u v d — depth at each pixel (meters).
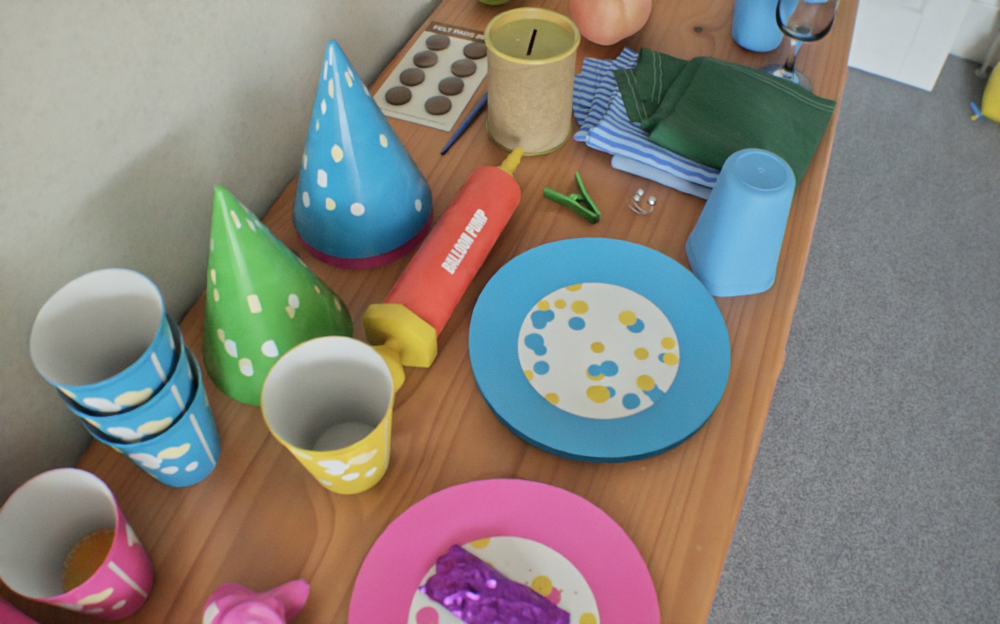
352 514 0.497
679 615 0.454
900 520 1.330
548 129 0.664
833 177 1.833
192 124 0.559
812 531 1.327
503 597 0.452
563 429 0.512
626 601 0.453
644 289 0.584
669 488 0.503
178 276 0.603
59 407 0.518
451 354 0.566
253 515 0.496
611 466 0.513
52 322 0.416
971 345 1.544
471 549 0.481
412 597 0.464
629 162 0.661
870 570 1.280
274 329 0.510
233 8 0.555
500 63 0.619
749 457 0.514
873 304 1.611
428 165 0.679
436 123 0.709
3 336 0.451
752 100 0.687
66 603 0.396
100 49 0.451
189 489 0.507
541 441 0.502
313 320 0.530
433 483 0.509
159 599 0.463
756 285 0.585
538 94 0.631
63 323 0.424
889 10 1.903
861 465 1.397
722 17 0.806
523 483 0.495
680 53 0.768
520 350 0.556
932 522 1.324
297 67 0.660
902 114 1.972
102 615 0.437
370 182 0.570
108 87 0.469
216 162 0.601
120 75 0.475
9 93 0.400
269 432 0.532
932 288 1.633
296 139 0.699
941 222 1.746
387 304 0.535
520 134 0.666
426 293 0.542
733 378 0.550
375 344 0.558
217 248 0.474
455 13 0.813
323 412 0.516
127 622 0.454
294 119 0.685
